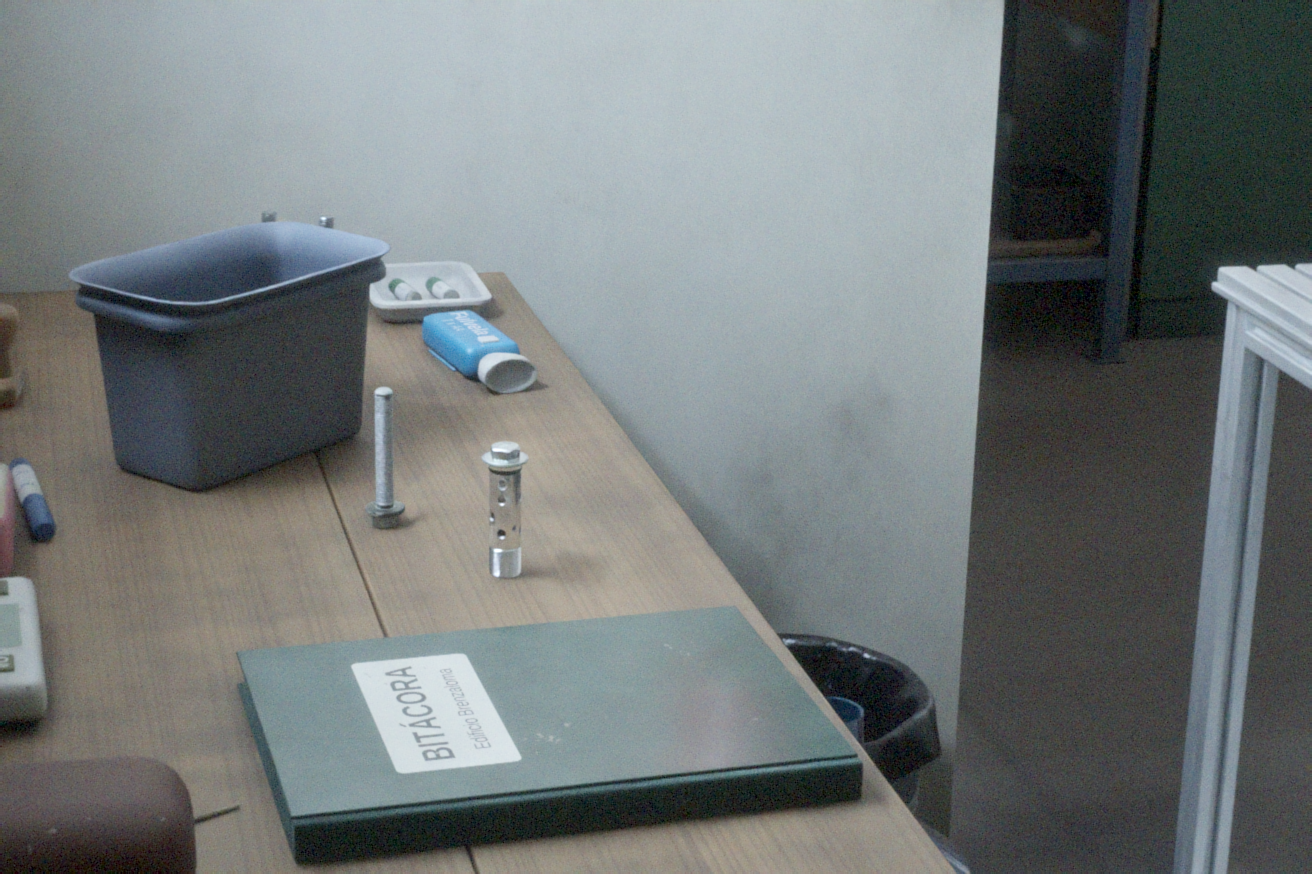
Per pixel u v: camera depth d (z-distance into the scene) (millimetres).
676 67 2290
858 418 2446
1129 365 4637
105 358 1703
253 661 1381
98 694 1389
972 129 2381
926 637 2542
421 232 2279
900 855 1233
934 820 2613
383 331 2074
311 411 1763
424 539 1625
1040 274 4560
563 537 1634
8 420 1834
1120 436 4243
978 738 3109
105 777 1120
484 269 2305
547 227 2307
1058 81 5065
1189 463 4118
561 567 1584
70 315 2098
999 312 4961
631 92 2287
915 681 2381
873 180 2373
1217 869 2104
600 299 2342
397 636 1419
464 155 2266
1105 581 3615
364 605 1518
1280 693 3258
